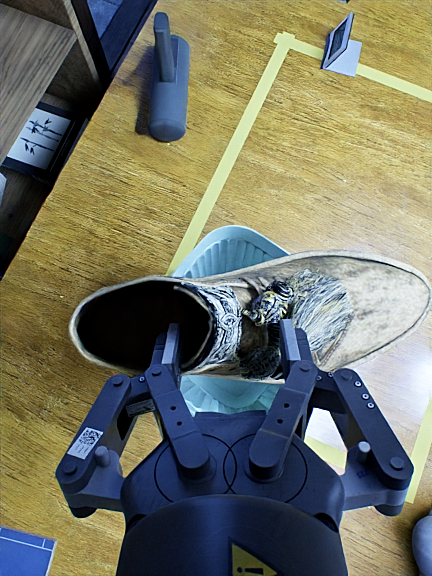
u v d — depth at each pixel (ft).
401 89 2.838
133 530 0.429
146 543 0.397
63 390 2.430
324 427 2.395
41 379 2.442
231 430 0.577
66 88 3.856
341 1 2.973
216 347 0.732
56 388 2.432
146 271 2.575
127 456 2.359
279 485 0.503
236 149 2.742
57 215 2.646
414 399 2.428
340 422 0.649
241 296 0.840
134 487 0.514
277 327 0.823
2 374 2.447
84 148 2.740
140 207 2.659
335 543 0.419
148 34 2.919
